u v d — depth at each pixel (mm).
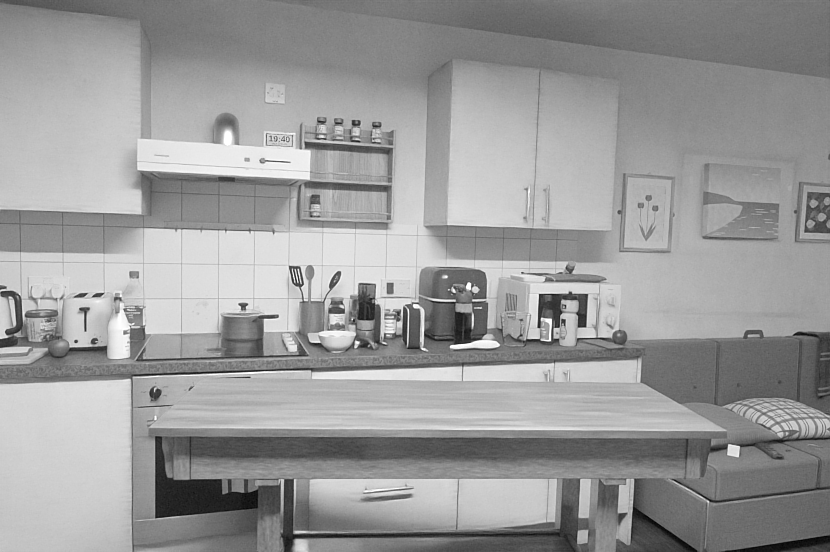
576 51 3131
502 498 2562
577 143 2804
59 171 2198
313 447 1444
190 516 2170
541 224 2784
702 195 3434
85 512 2090
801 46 3060
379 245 2900
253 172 2270
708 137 3414
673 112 3333
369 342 2426
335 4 2688
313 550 1721
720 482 2569
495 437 1447
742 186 3458
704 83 3377
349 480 2358
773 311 3654
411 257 2951
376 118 2854
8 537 2026
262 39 2678
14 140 2149
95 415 2074
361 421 1474
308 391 1729
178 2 2567
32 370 1985
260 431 1402
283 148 2331
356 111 2824
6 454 2005
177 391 2123
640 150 3291
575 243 3211
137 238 2587
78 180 2218
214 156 2226
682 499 2725
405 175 2918
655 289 3392
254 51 2672
